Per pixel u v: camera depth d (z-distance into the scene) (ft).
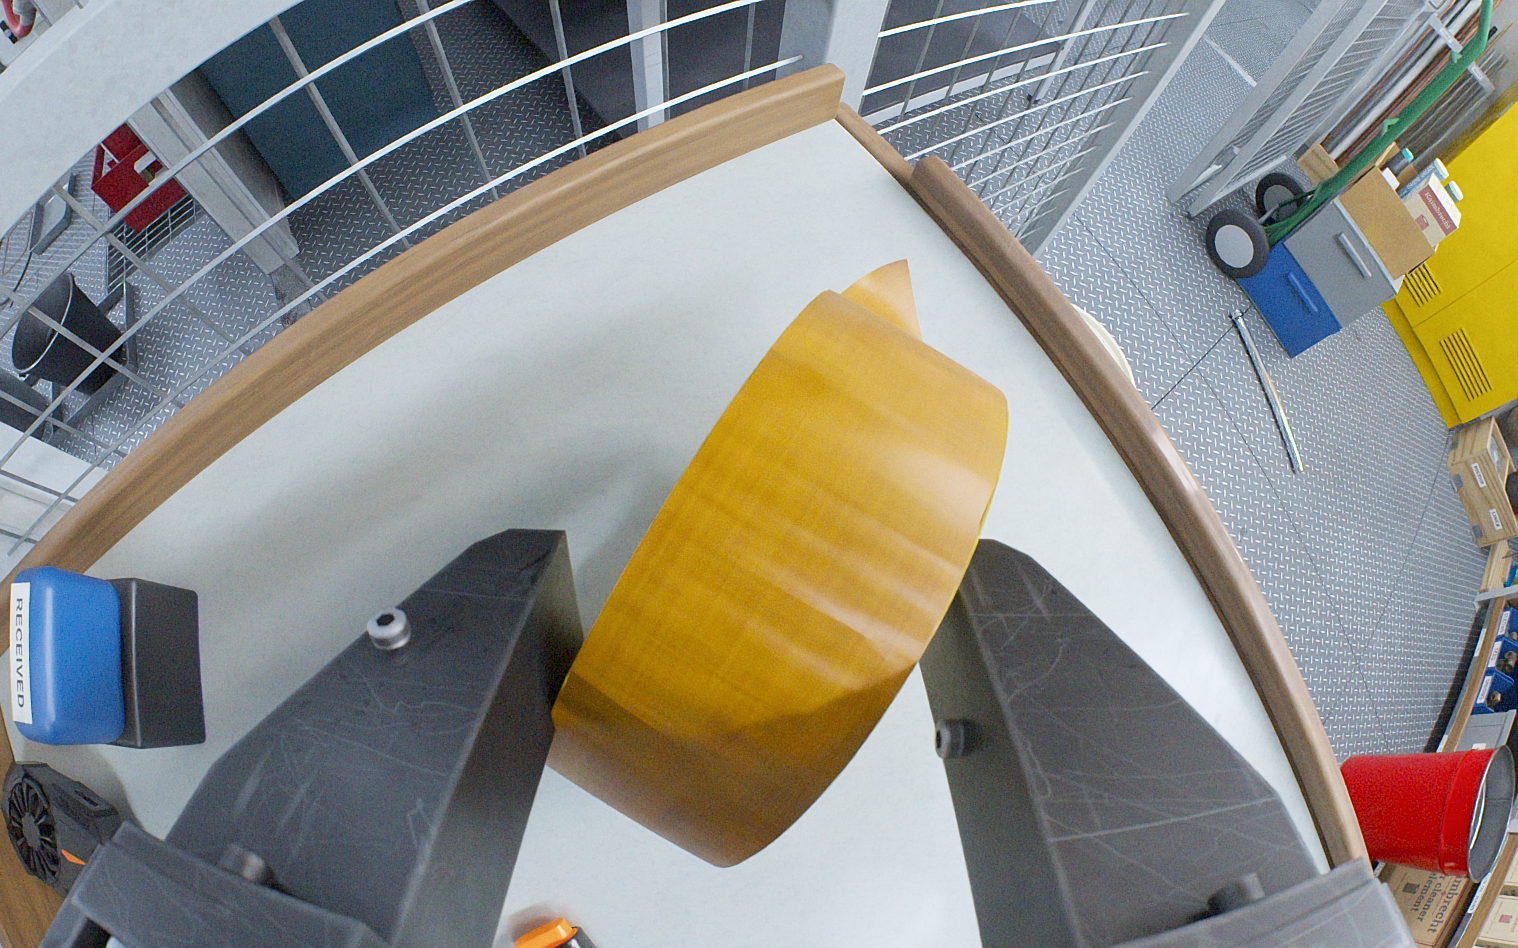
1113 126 2.208
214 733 0.574
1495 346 3.256
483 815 0.210
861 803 0.604
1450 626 3.512
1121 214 4.579
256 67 3.031
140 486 0.597
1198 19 1.533
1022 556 0.313
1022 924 0.167
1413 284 4.082
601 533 0.684
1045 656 0.245
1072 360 0.745
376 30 3.445
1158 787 0.177
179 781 0.546
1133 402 0.700
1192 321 4.284
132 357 3.704
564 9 3.997
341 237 4.156
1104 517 0.714
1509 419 3.743
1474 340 3.519
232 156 3.298
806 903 0.567
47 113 0.301
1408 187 2.897
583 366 0.743
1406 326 4.426
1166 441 0.686
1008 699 0.225
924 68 3.920
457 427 0.713
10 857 0.379
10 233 4.250
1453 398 4.032
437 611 0.274
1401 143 4.096
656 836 0.586
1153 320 4.250
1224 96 5.499
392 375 0.730
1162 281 4.384
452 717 0.218
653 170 0.775
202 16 0.363
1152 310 4.280
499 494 0.691
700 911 0.560
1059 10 5.632
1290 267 3.853
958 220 0.797
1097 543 0.703
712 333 0.764
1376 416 4.184
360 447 0.700
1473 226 3.037
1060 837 0.166
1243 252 4.127
